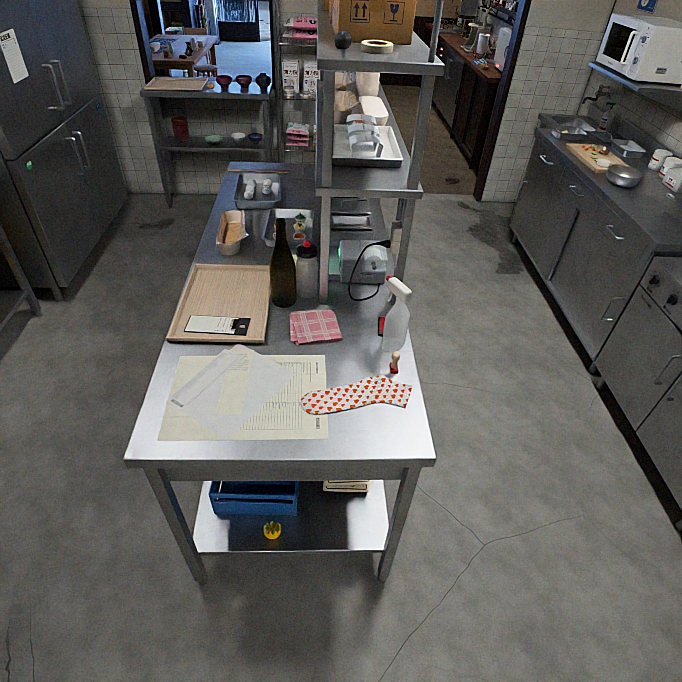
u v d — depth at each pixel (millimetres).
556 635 1587
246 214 1980
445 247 3497
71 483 1934
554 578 1734
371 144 1510
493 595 1681
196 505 1892
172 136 3608
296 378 1291
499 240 3617
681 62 2349
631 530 1887
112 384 2351
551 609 1651
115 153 3342
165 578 1674
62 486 1921
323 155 1205
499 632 1590
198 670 1468
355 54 1099
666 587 1718
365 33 1199
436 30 1026
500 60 4215
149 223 3572
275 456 1103
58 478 1947
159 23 6328
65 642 1502
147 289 2951
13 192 2306
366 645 1546
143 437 1124
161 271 3104
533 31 3235
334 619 1602
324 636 1561
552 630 1599
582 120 3383
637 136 2898
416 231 3658
